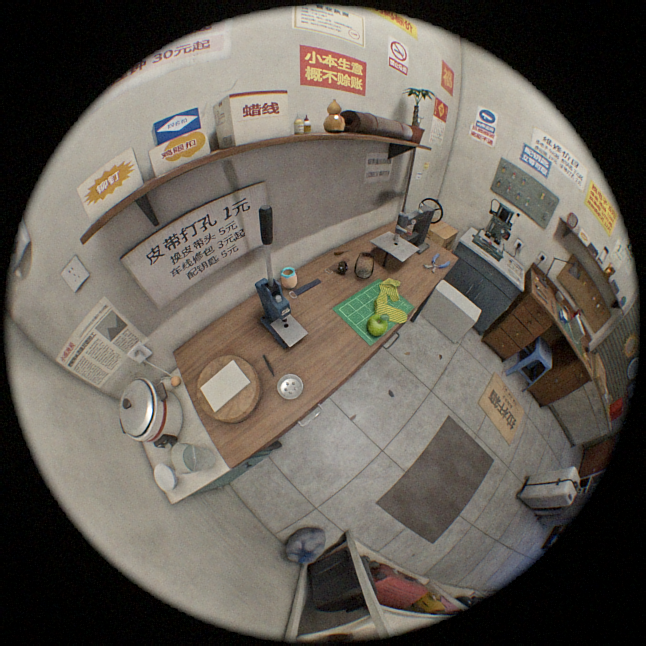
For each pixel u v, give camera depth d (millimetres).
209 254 561
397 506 861
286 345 694
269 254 417
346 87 348
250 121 249
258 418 564
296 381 633
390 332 740
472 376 1363
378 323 697
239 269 714
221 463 543
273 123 283
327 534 770
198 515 468
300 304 816
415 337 1593
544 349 976
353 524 811
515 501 586
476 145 821
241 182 478
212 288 675
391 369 1439
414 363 1460
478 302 1420
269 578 320
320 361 677
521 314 1039
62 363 229
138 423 408
